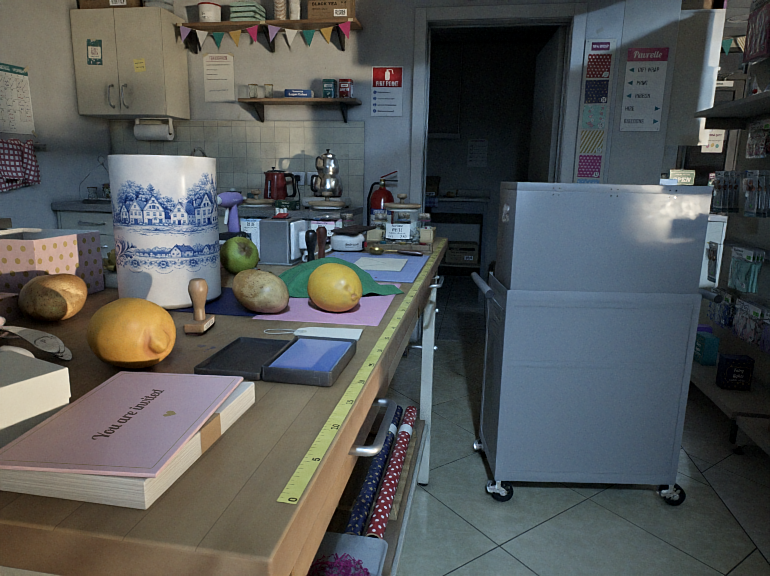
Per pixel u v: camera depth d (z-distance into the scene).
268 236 1.201
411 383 2.922
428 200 5.404
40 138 3.145
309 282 0.795
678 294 1.717
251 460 0.384
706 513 1.828
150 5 3.274
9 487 0.340
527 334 1.751
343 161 3.488
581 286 1.719
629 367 1.769
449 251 5.677
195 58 3.533
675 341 1.752
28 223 3.093
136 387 0.452
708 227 3.311
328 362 0.547
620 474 1.843
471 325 4.095
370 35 3.319
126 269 0.775
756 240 2.667
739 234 2.843
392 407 0.679
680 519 1.793
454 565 1.558
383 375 0.618
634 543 1.669
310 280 0.793
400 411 1.856
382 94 3.372
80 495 0.331
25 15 2.998
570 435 1.820
